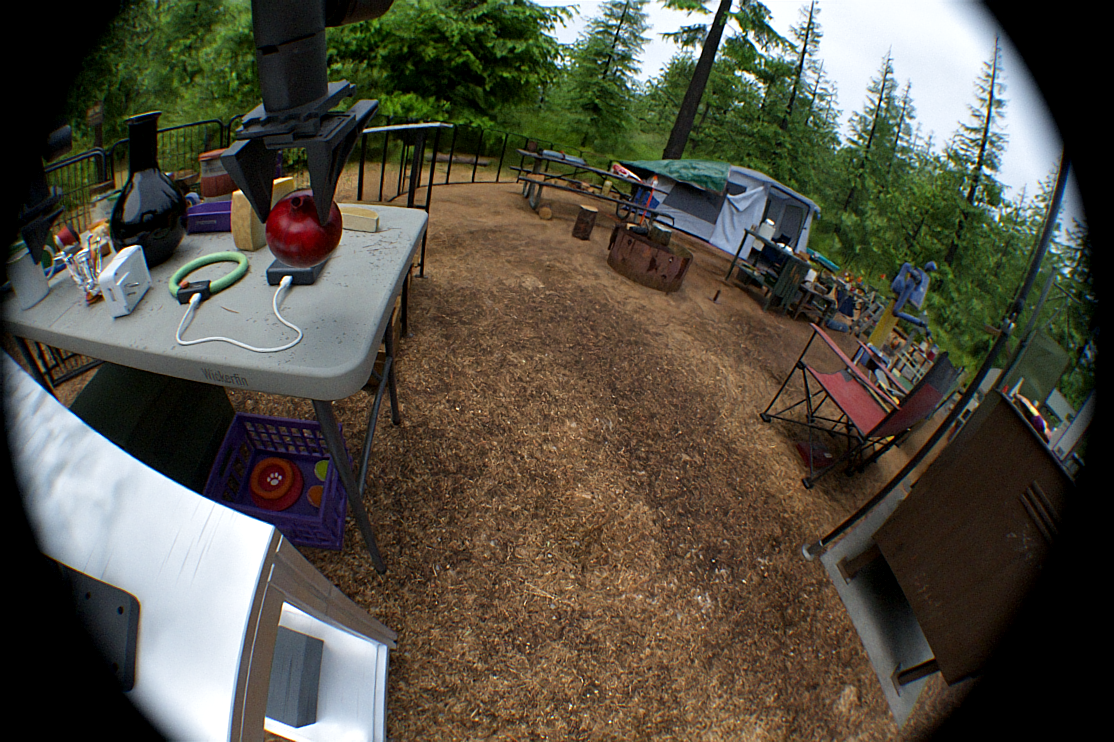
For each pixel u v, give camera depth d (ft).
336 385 0.886
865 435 3.170
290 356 0.846
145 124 0.532
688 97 28.226
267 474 2.345
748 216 19.662
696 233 21.283
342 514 2.373
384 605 1.935
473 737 1.193
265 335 0.876
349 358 0.923
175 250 1.095
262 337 0.864
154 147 0.659
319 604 0.650
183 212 0.978
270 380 0.806
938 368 2.243
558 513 3.145
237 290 1.011
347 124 0.616
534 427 4.070
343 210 1.770
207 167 1.327
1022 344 1.863
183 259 1.055
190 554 0.333
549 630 2.116
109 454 0.326
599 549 2.881
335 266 1.365
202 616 0.251
